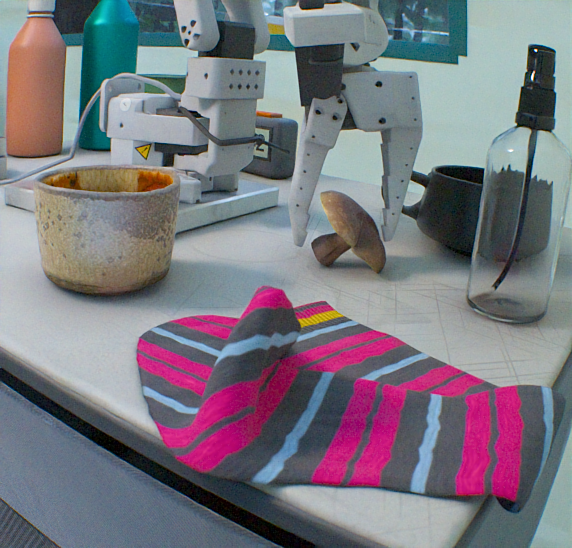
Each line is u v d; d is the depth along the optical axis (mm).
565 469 828
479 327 318
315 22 286
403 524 171
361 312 326
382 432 212
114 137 480
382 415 222
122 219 293
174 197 316
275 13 773
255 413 207
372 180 822
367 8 362
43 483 265
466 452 196
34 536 286
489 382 260
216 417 190
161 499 215
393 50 721
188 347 265
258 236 446
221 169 453
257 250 414
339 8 295
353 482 187
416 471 192
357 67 363
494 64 668
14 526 298
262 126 647
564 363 292
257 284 353
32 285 321
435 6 668
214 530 203
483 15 644
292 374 248
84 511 249
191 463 191
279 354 226
